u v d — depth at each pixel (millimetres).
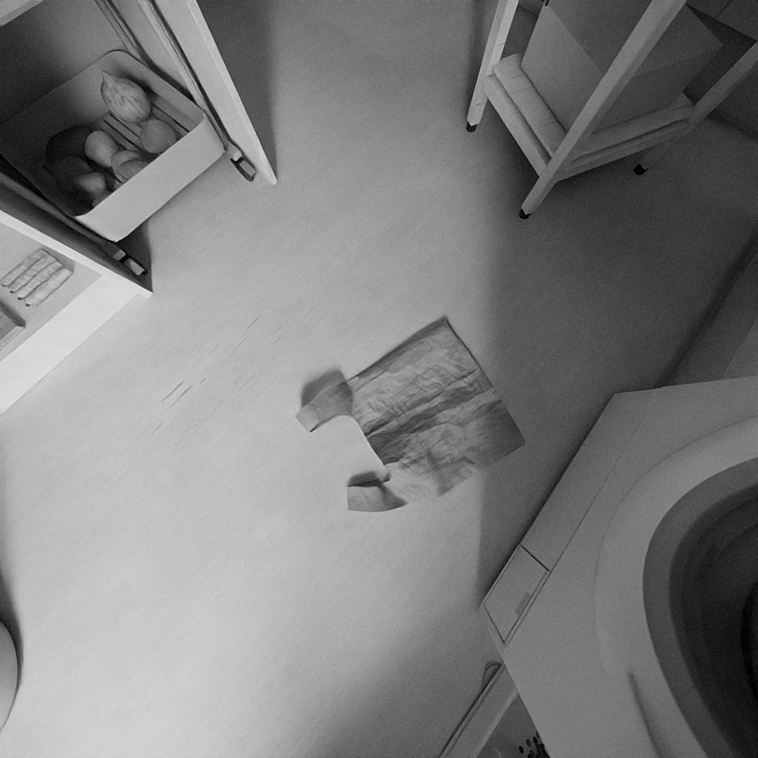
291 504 571
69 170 571
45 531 556
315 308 662
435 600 537
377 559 551
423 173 749
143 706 497
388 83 816
